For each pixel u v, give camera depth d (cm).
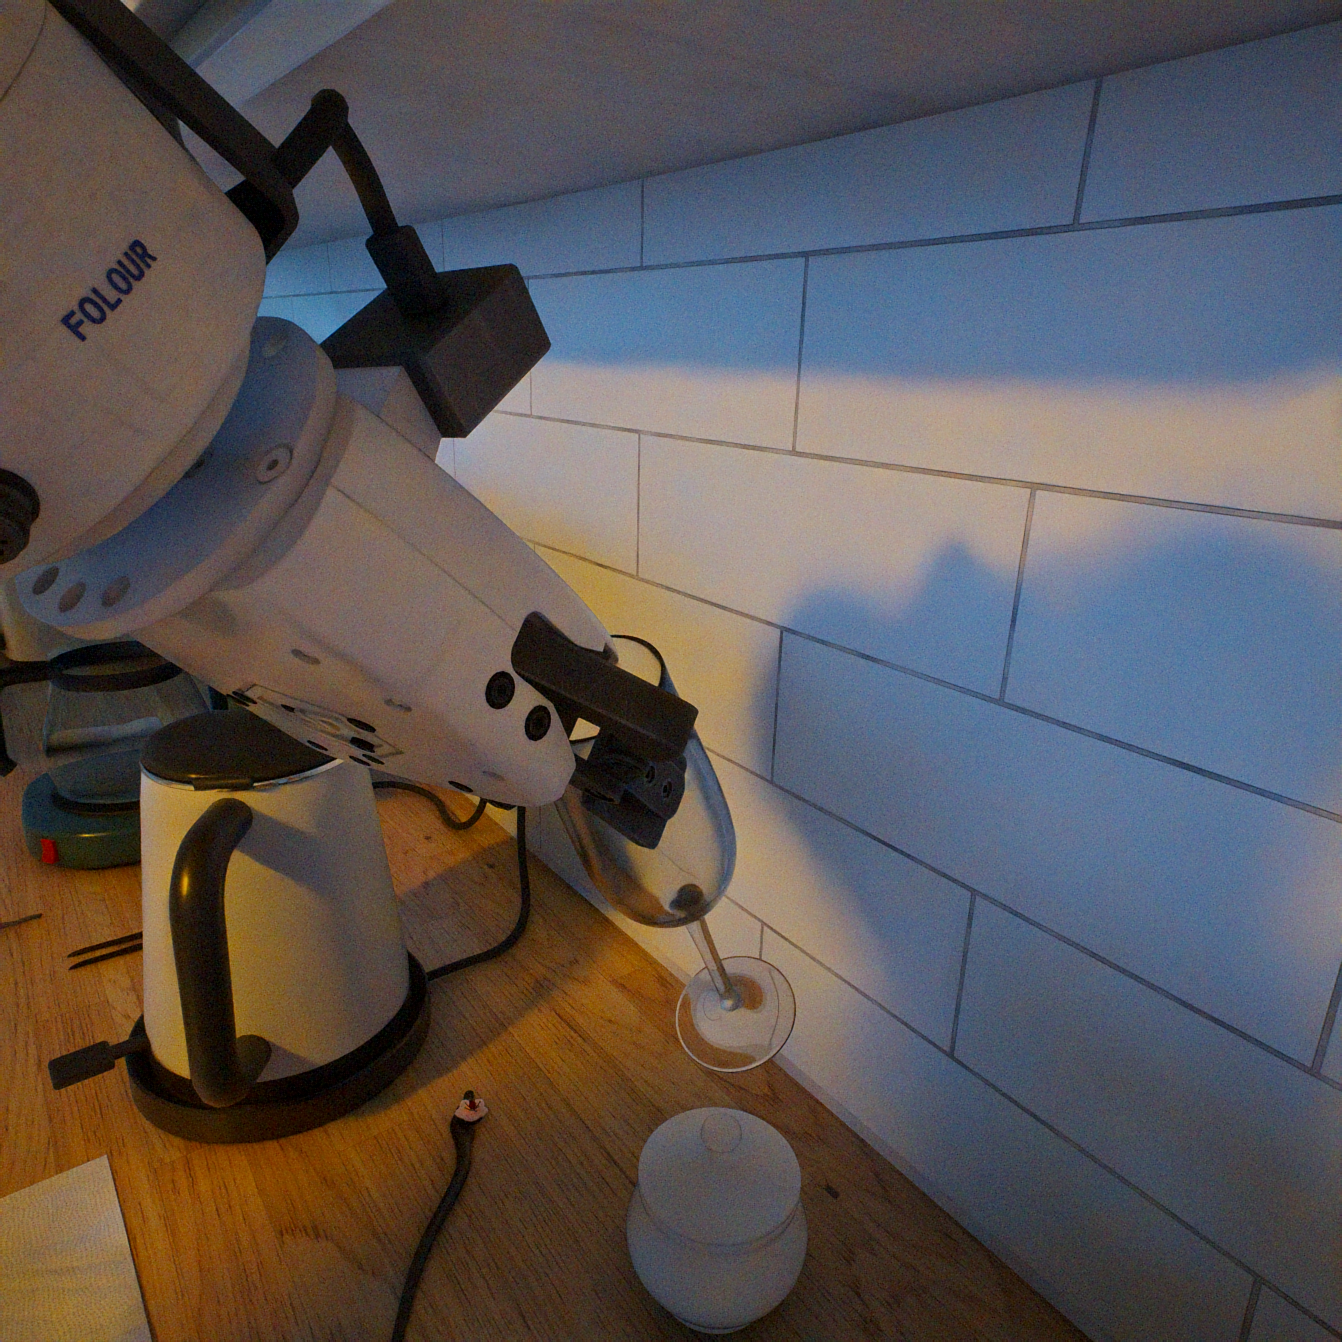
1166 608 37.5
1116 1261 44.8
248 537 16.7
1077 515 39.7
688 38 32.8
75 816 83.9
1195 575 36.4
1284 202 32.2
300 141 17.9
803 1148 56.1
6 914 76.7
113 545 18.0
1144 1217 43.1
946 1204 52.6
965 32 31.6
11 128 12.4
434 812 94.8
